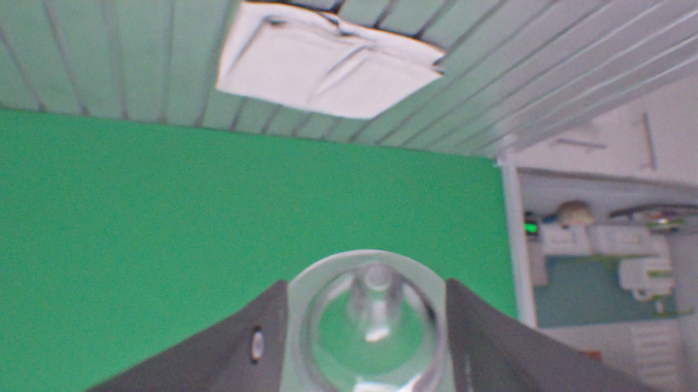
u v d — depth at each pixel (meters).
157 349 0.599
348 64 0.498
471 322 0.108
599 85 0.613
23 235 0.570
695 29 0.489
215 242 0.655
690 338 2.124
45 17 0.421
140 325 0.597
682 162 1.430
